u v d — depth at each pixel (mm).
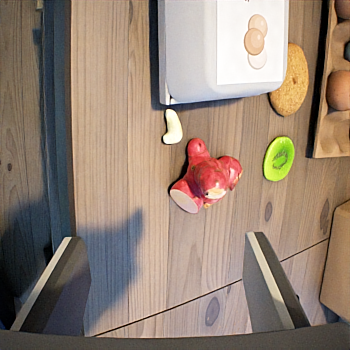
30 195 1081
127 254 292
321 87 377
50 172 663
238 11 206
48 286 95
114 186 270
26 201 1077
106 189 266
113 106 253
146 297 316
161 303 328
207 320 374
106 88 247
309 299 509
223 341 60
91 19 228
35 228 1116
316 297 523
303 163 407
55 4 298
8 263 1085
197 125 301
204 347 59
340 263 478
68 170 266
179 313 346
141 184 283
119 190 273
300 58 336
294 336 60
